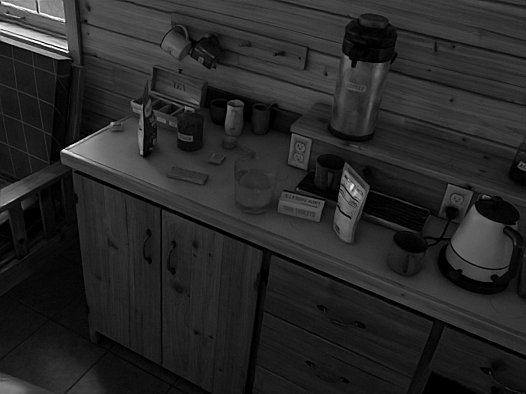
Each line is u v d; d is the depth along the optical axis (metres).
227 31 1.862
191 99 1.930
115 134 1.811
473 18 1.501
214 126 1.933
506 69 1.519
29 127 2.198
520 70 1.504
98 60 2.230
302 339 1.574
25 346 2.144
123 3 2.040
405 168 1.560
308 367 1.617
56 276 2.486
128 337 2.012
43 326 2.237
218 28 1.873
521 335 1.219
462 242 1.319
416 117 1.704
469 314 1.259
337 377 1.577
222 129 1.920
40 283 2.439
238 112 1.838
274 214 1.517
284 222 1.490
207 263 1.620
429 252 1.442
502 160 1.617
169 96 1.953
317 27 1.724
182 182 1.606
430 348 1.394
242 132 1.916
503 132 1.600
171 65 2.065
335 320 1.440
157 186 1.576
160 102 1.961
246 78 1.934
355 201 1.376
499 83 1.545
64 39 2.378
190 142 1.742
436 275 1.365
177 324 1.830
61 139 2.224
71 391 1.997
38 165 2.234
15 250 2.098
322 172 1.572
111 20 2.103
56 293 2.398
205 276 1.651
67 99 2.185
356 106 1.560
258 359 1.711
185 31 1.895
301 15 1.731
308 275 1.451
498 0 1.453
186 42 1.903
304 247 1.406
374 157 1.589
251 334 1.672
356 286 1.409
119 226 1.739
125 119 1.910
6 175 2.475
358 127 1.595
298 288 1.490
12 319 2.251
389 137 1.671
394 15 1.596
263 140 1.881
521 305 1.303
